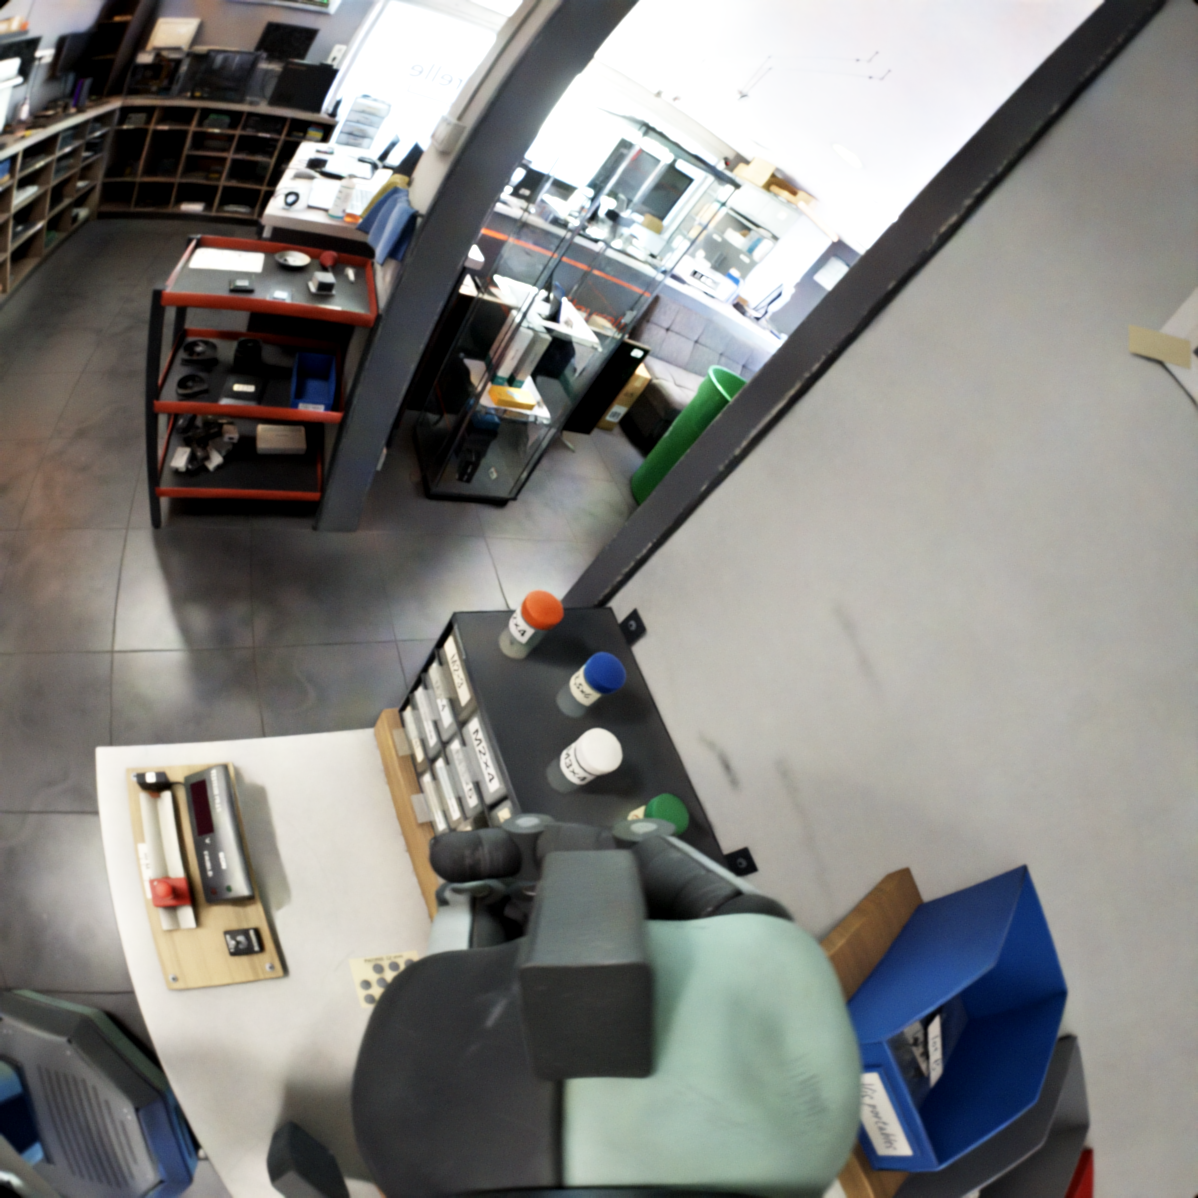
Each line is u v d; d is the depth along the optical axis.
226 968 0.292
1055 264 0.177
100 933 0.627
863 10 0.542
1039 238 0.180
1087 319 0.171
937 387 0.253
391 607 1.648
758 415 0.343
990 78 0.486
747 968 0.065
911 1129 0.112
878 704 0.292
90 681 0.933
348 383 1.407
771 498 0.351
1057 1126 0.112
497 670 0.372
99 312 1.475
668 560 0.428
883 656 0.290
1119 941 0.145
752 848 0.361
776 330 4.095
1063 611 0.204
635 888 0.063
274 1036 0.283
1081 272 0.165
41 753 0.745
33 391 1.110
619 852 0.074
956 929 0.186
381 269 1.237
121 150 1.528
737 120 2.571
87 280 1.495
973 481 0.242
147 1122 0.315
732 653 0.380
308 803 0.441
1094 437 0.182
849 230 3.890
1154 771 0.153
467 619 0.383
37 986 0.417
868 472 0.294
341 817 0.453
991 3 0.250
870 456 0.292
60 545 1.020
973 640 0.246
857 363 0.292
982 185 0.190
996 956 0.140
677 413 2.981
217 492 1.296
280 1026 0.292
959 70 0.543
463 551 1.961
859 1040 0.142
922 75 0.680
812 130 1.808
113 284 1.600
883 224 2.676
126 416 1.372
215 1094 0.210
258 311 0.929
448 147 0.874
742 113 2.304
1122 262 0.142
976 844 0.233
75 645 0.942
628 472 2.973
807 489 0.329
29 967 0.431
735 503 0.375
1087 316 0.170
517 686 0.373
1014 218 0.188
